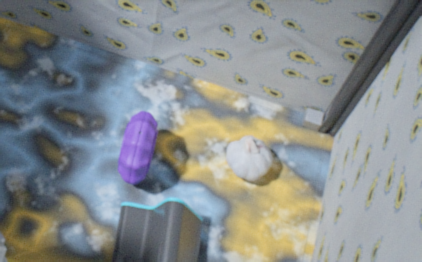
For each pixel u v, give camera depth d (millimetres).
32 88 860
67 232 769
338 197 719
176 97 858
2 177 800
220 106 853
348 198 675
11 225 771
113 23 833
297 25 718
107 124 837
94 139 826
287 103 847
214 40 790
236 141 798
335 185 751
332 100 806
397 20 634
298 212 788
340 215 687
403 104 586
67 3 831
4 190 792
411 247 465
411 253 462
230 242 768
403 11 622
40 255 756
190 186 800
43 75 870
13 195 789
